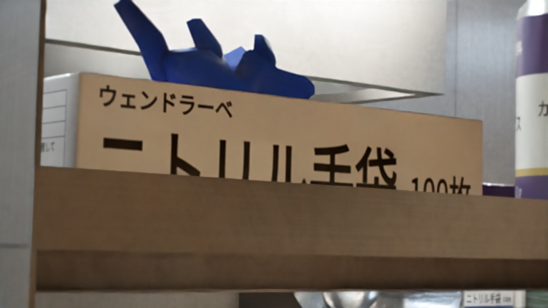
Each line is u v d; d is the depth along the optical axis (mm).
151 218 509
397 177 611
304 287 901
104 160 507
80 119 501
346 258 929
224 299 3690
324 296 3767
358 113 597
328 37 2850
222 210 533
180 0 2588
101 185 495
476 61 4463
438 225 618
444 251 620
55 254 772
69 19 2416
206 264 846
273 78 635
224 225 533
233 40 2673
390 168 608
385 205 595
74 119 502
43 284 766
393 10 2990
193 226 523
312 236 565
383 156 606
